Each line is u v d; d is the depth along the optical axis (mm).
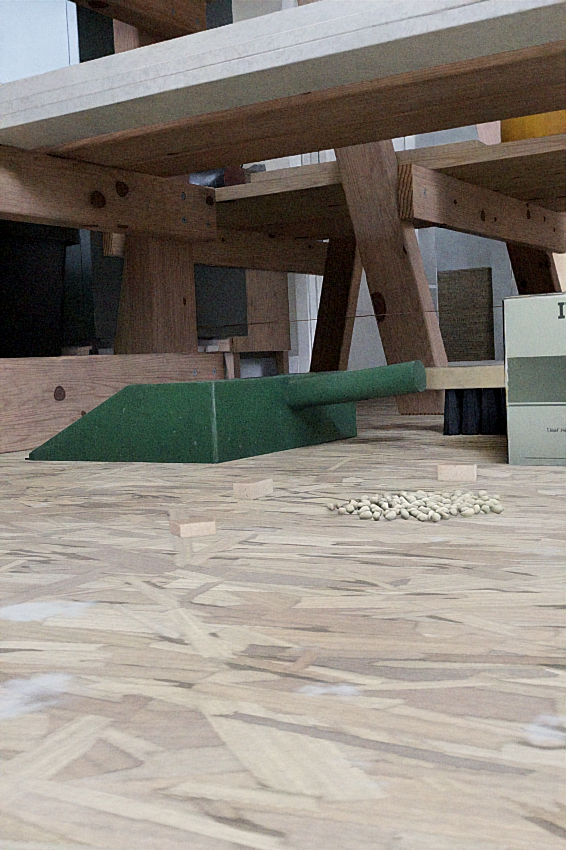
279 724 212
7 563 403
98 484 660
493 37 690
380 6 700
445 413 914
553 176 1328
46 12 1657
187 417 768
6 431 941
